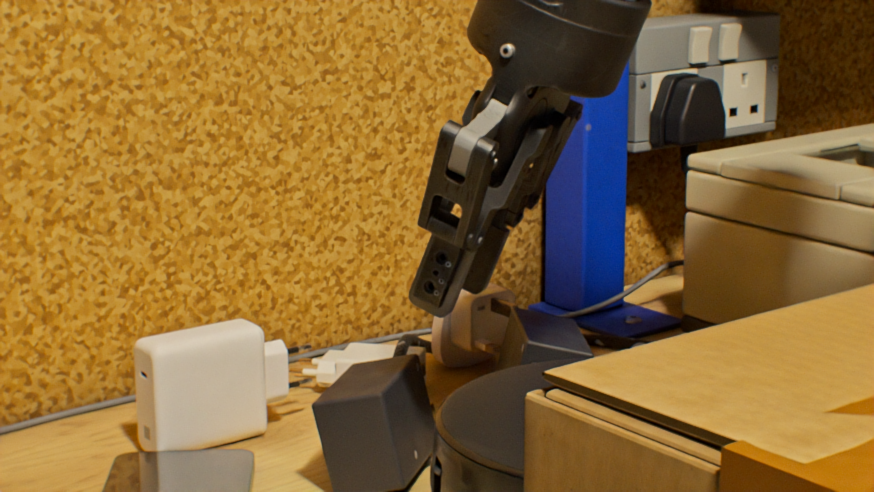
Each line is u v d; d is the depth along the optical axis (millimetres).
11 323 876
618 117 1057
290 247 980
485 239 792
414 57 1011
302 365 987
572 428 490
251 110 945
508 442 669
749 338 537
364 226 1012
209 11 915
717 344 531
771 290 967
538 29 698
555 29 696
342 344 1015
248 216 957
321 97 974
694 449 453
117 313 915
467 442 669
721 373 500
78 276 896
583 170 1049
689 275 1020
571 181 1059
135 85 895
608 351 1011
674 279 1178
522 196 777
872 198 897
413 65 1012
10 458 838
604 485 482
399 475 772
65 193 881
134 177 906
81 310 901
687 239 1017
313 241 990
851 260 915
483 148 689
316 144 978
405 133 1018
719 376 498
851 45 1277
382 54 996
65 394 905
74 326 900
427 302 755
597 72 710
